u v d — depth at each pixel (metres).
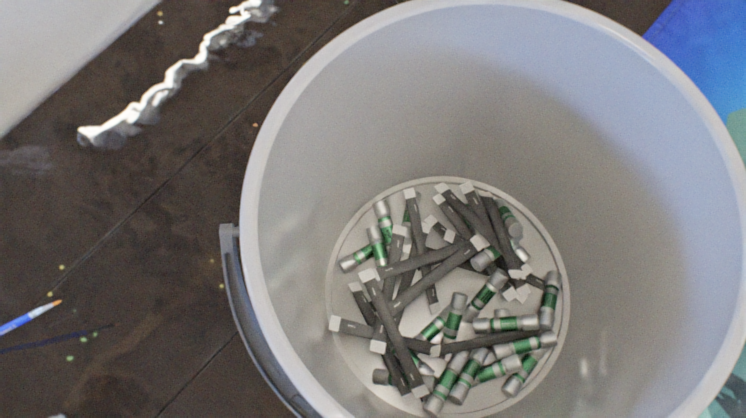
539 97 0.467
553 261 0.591
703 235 0.388
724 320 0.345
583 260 0.547
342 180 0.518
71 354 0.571
